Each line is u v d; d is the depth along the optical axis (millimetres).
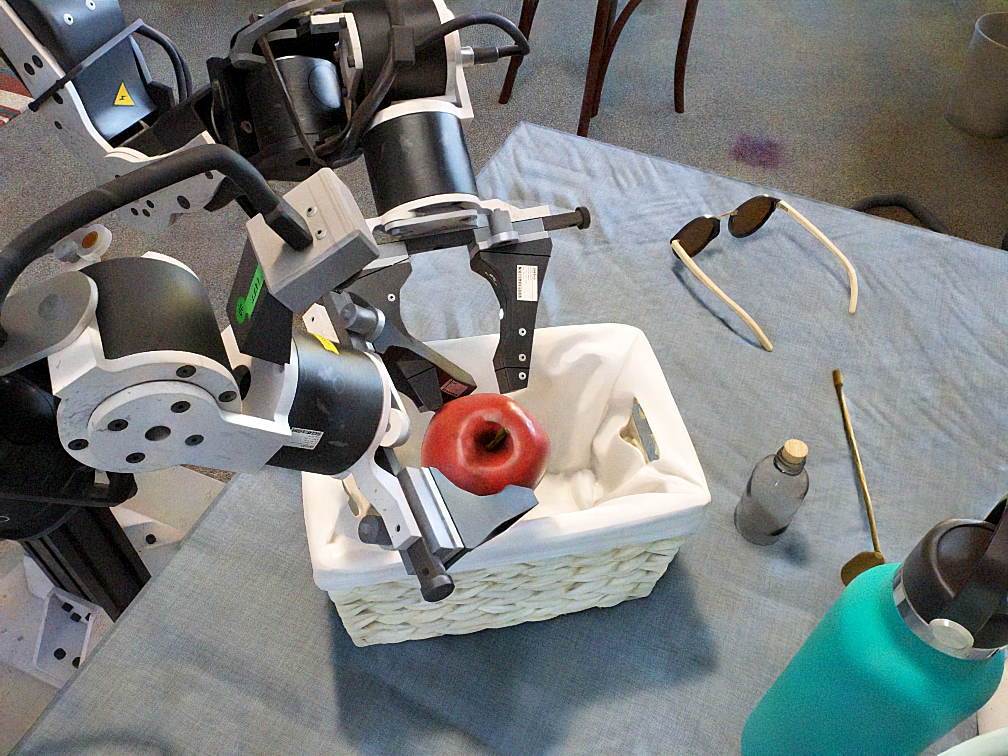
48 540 730
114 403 250
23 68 517
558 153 955
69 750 510
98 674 542
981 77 2349
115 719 523
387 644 561
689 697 543
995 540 304
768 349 752
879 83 2659
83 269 271
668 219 879
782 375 735
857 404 715
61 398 244
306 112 472
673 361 743
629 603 586
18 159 2248
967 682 351
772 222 881
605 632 571
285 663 550
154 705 530
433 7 434
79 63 514
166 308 267
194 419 268
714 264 833
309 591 585
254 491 639
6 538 319
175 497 1005
